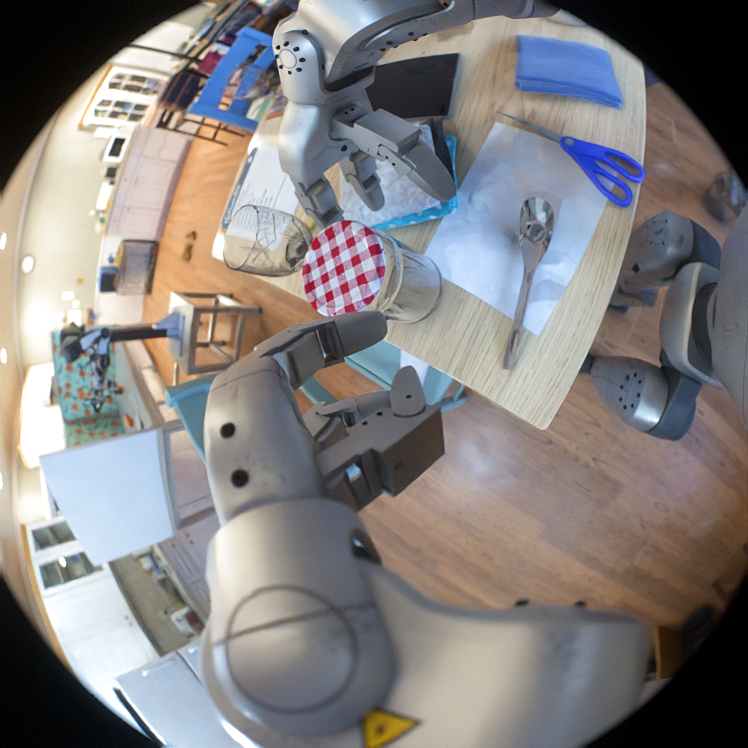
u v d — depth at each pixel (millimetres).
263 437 86
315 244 236
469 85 242
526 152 238
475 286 310
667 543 626
